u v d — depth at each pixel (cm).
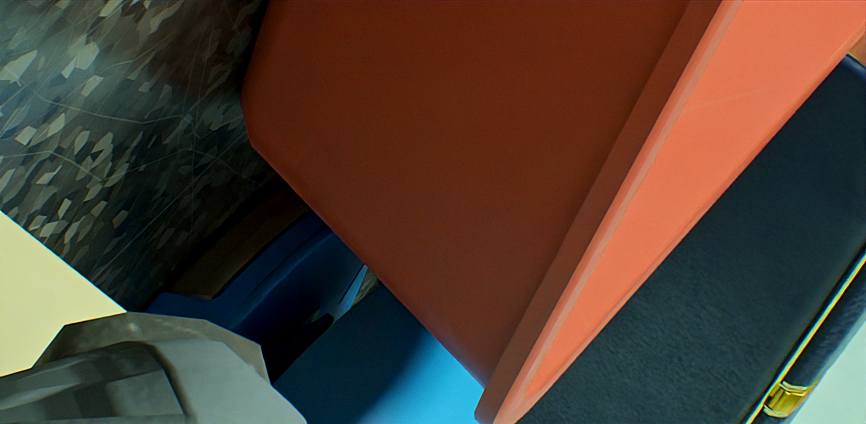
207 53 32.7
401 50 31.1
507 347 32.1
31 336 15.6
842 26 41.0
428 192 32.2
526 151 30.4
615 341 50.1
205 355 6.6
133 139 32.4
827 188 43.7
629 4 27.8
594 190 29.3
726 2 26.3
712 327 47.9
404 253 33.3
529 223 31.1
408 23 30.7
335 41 32.0
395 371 38.6
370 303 39.1
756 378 48.1
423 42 30.7
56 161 30.4
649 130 28.1
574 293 31.0
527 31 29.3
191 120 34.0
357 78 32.0
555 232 30.8
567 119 29.6
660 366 49.7
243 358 6.9
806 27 40.7
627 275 36.6
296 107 33.3
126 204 33.9
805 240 44.9
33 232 31.4
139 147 32.8
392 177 32.6
